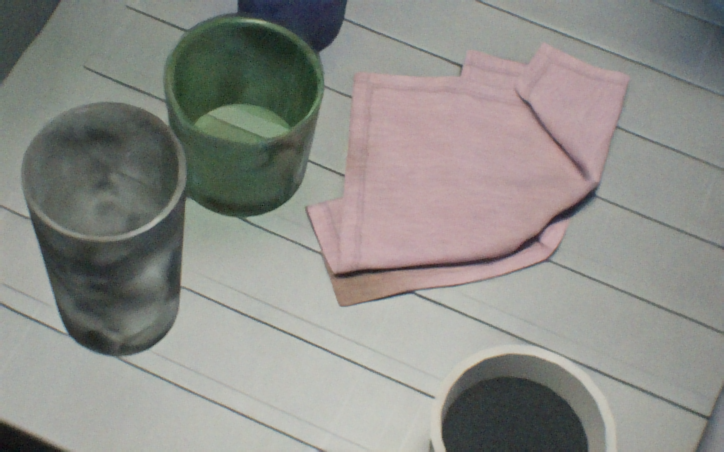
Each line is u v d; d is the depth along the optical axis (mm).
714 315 797
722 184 851
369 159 840
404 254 797
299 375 764
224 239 808
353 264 790
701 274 815
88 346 754
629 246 822
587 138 839
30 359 759
